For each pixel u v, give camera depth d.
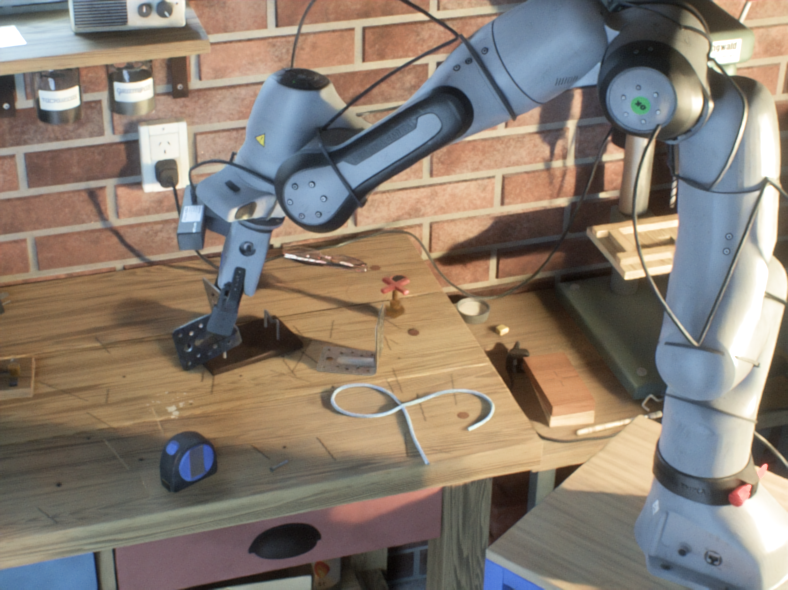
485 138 2.589
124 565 2.081
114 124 2.365
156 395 2.201
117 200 2.435
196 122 2.406
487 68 1.694
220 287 1.940
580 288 2.716
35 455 2.079
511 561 1.950
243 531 2.114
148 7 2.156
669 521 1.914
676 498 1.906
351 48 2.422
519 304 2.725
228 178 1.877
